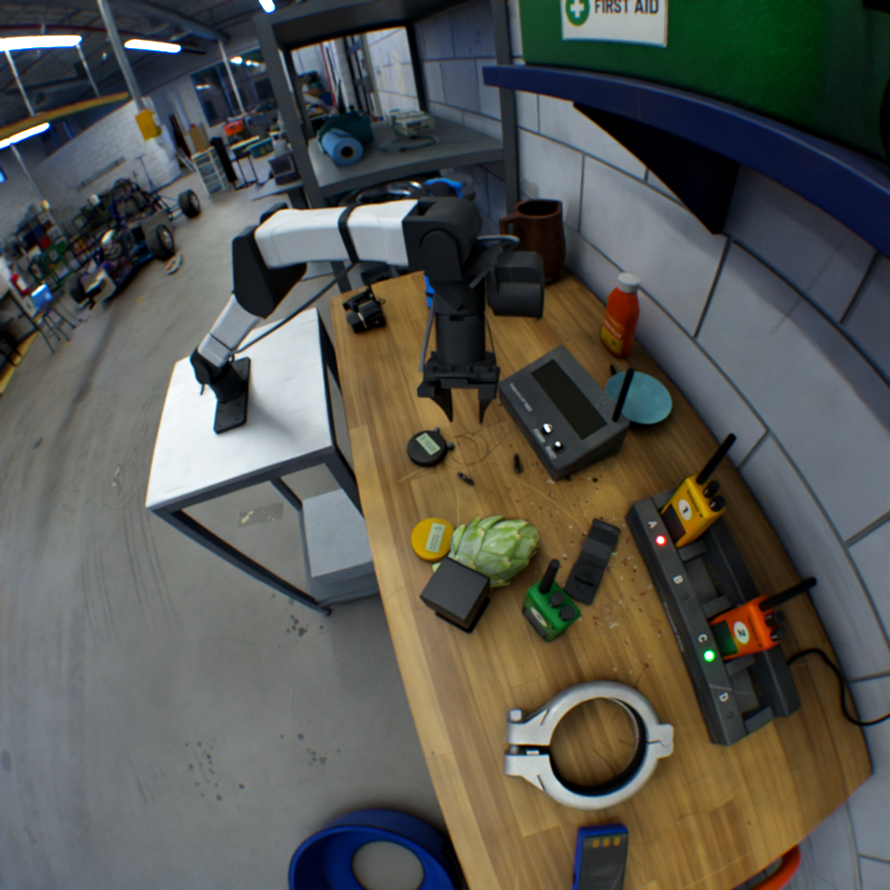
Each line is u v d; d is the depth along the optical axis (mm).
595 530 512
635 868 264
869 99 79
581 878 252
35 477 2055
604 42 180
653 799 315
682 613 398
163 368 2429
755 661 344
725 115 113
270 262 404
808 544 413
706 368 561
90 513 1783
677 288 560
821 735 292
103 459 2014
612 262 722
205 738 1111
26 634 1355
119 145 6418
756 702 336
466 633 471
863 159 97
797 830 223
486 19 627
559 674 426
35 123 1718
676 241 514
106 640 1348
